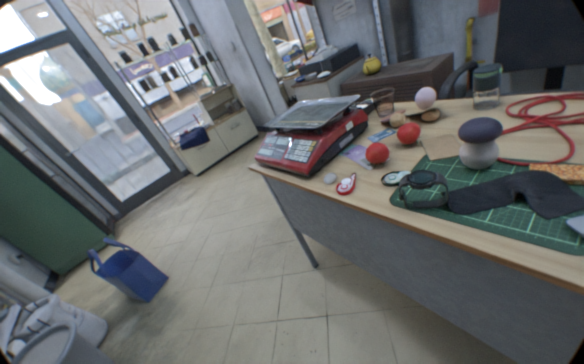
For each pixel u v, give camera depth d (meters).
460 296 0.524
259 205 2.136
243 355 1.110
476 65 1.173
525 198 0.410
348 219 0.693
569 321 0.361
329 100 0.906
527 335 0.447
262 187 2.389
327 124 0.816
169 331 1.390
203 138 3.259
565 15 0.920
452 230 0.416
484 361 0.790
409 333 0.929
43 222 2.328
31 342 1.236
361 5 1.602
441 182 0.421
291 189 0.881
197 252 1.922
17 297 1.438
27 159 2.173
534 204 0.391
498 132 0.437
